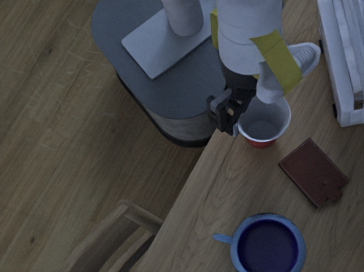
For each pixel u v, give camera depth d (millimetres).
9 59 1774
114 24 1410
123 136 1639
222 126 665
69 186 1619
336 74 707
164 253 789
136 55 1364
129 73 1364
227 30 544
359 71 700
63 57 1746
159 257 788
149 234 926
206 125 1426
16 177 1653
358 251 750
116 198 1587
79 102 1692
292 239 758
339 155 792
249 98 651
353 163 785
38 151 1666
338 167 787
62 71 1732
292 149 804
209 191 805
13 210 1624
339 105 713
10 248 1592
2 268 1579
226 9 516
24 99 1724
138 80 1355
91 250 757
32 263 1570
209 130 1481
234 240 723
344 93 698
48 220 1599
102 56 1726
